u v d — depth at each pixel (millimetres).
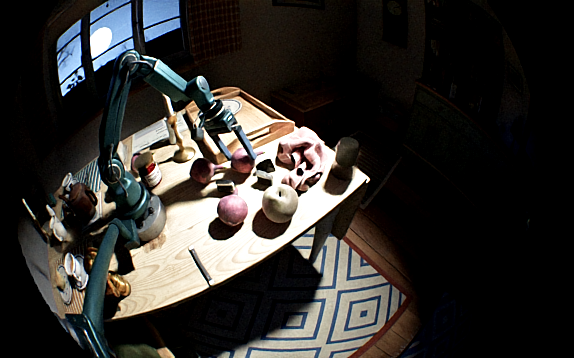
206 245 426
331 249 1139
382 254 1054
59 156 690
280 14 1332
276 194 457
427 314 565
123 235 304
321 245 884
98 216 442
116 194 332
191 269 375
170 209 502
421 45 1298
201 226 466
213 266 386
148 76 332
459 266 724
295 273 1039
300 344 670
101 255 152
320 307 852
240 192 547
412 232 1123
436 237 1024
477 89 855
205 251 414
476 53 582
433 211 1210
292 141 597
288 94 1669
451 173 1272
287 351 636
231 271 379
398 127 1856
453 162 1222
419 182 1471
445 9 614
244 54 1399
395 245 1081
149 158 519
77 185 380
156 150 710
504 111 527
